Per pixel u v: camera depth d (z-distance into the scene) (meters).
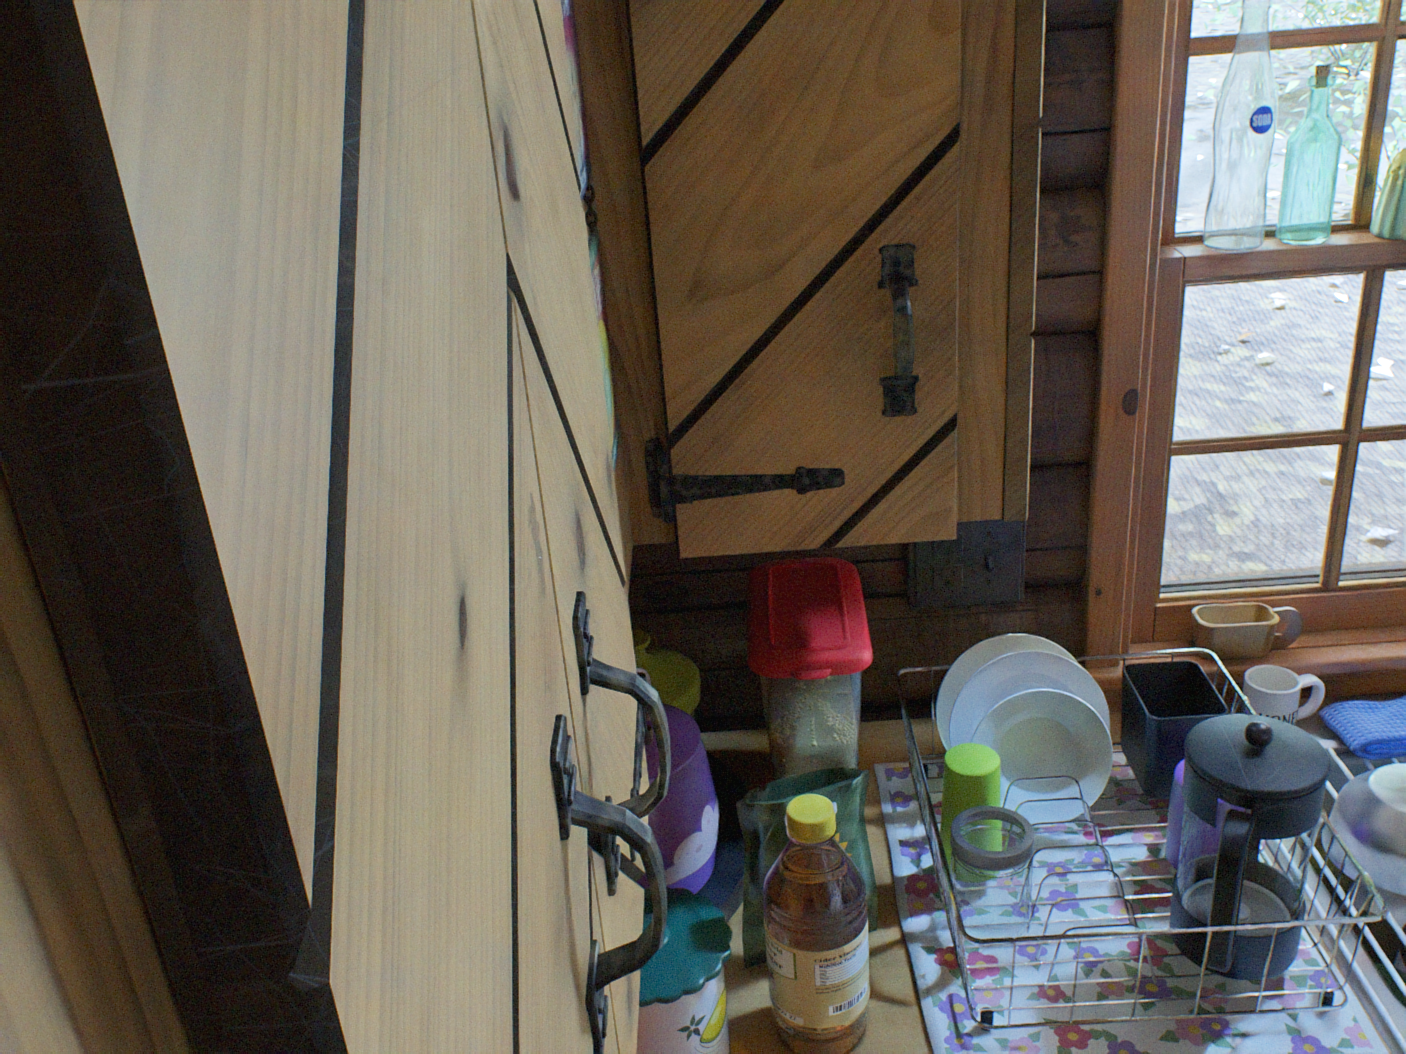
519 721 0.366
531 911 0.364
